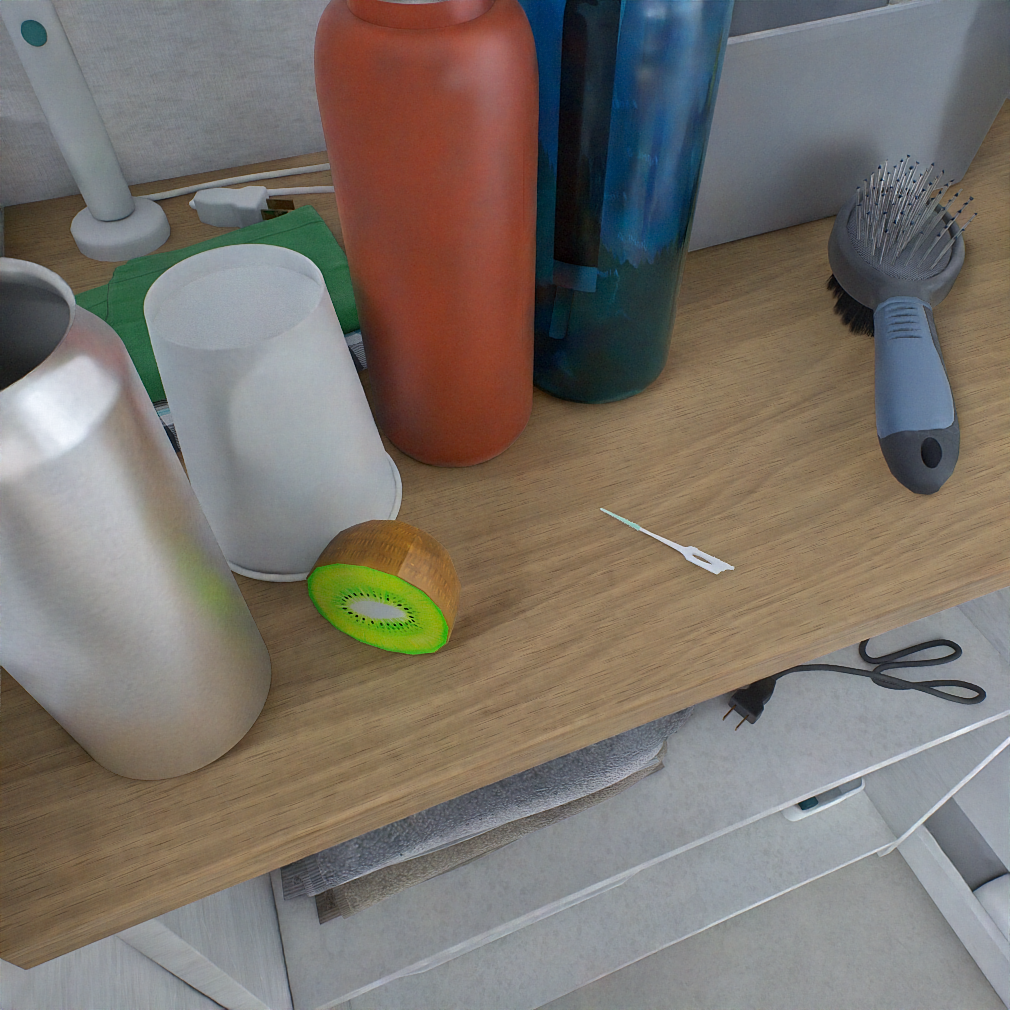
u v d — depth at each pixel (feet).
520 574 1.102
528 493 1.196
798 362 1.380
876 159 1.582
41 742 0.956
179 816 0.899
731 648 1.026
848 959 3.135
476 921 1.960
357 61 0.792
